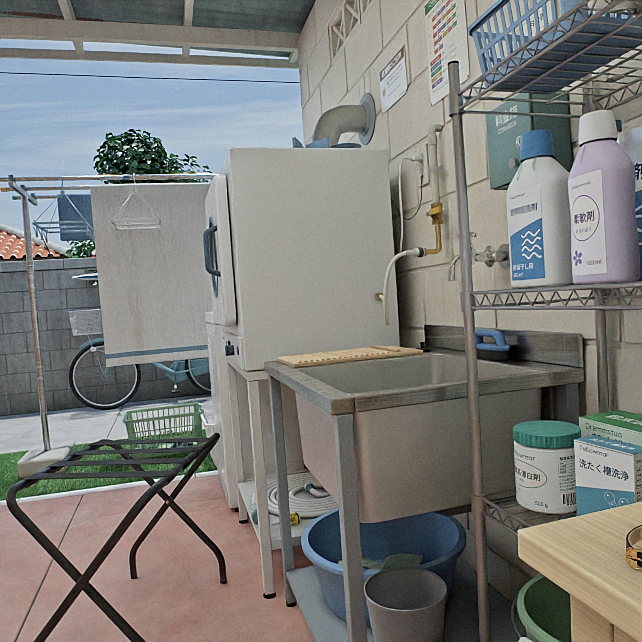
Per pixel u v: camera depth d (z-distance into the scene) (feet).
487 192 4.475
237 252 5.303
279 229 5.407
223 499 8.387
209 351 9.001
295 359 4.791
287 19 9.716
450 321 5.250
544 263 2.706
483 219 4.565
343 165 5.573
